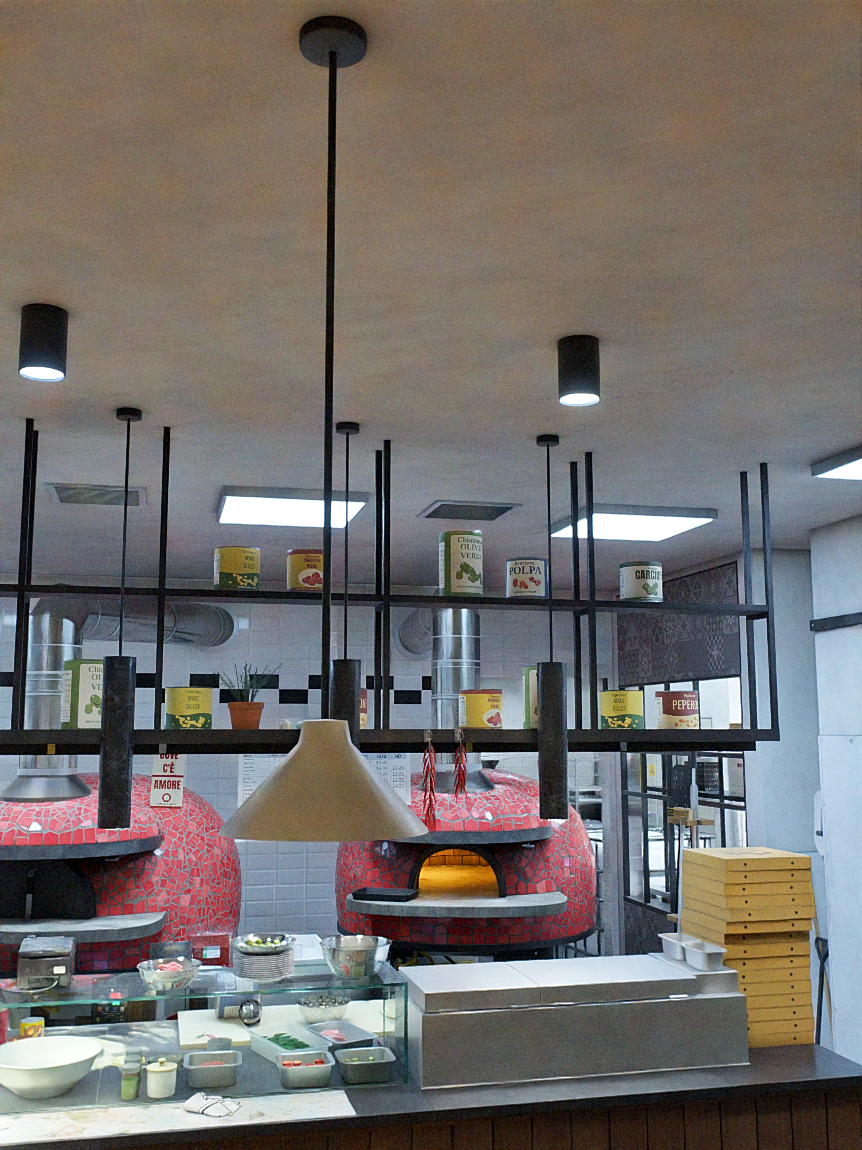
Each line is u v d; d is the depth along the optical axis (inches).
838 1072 138.91
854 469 165.40
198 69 68.15
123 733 133.98
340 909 261.04
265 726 297.38
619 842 313.86
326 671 59.62
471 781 239.53
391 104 71.98
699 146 77.20
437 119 73.76
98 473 175.51
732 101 71.67
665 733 158.94
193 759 291.91
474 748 159.18
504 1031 135.68
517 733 153.85
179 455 164.04
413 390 132.69
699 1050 141.08
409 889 240.40
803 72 68.51
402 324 111.07
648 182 82.28
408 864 245.00
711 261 96.18
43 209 86.47
